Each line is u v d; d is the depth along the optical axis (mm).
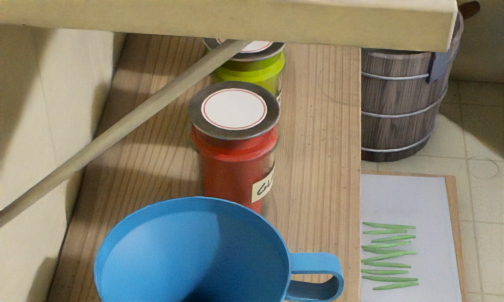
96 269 572
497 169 1497
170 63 834
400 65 1339
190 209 621
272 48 681
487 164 1505
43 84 604
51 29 613
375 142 1466
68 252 676
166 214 619
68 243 682
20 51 549
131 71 825
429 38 344
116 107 791
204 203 617
